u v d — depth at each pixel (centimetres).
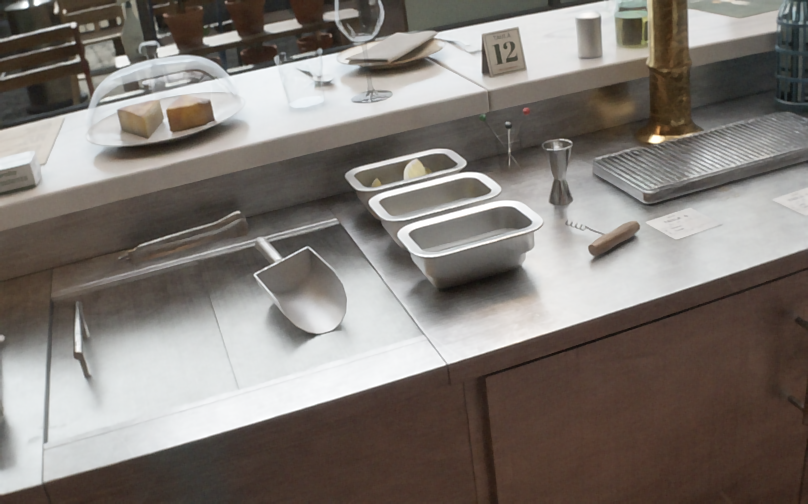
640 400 108.1
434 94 143.6
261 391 95.3
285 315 105.1
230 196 138.5
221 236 132.5
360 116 137.7
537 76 145.9
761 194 124.2
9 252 129.6
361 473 100.0
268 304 113.8
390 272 117.0
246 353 103.4
